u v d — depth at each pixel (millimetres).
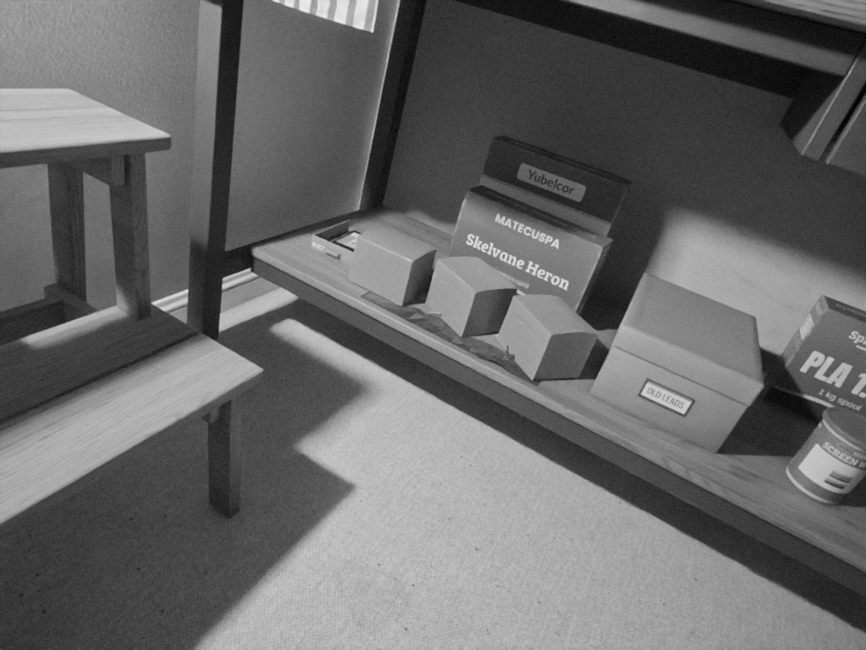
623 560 950
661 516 1064
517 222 1108
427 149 1462
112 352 701
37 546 729
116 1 796
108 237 952
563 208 1176
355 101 1388
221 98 893
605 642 812
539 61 1261
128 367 685
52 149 563
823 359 1024
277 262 1095
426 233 1407
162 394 661
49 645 637
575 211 1168
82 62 792
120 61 838
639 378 908
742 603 934
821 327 1009
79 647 643
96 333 724
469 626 781
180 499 840
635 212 1276
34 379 632
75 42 773
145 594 711
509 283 1029
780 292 1195
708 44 1028
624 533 1003
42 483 525
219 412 742
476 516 953
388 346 1329
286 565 791
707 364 850
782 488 864
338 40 1236
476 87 1347
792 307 1194
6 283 836
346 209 1572
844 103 537
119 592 705
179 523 806
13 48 713
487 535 924
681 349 865
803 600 973
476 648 757
